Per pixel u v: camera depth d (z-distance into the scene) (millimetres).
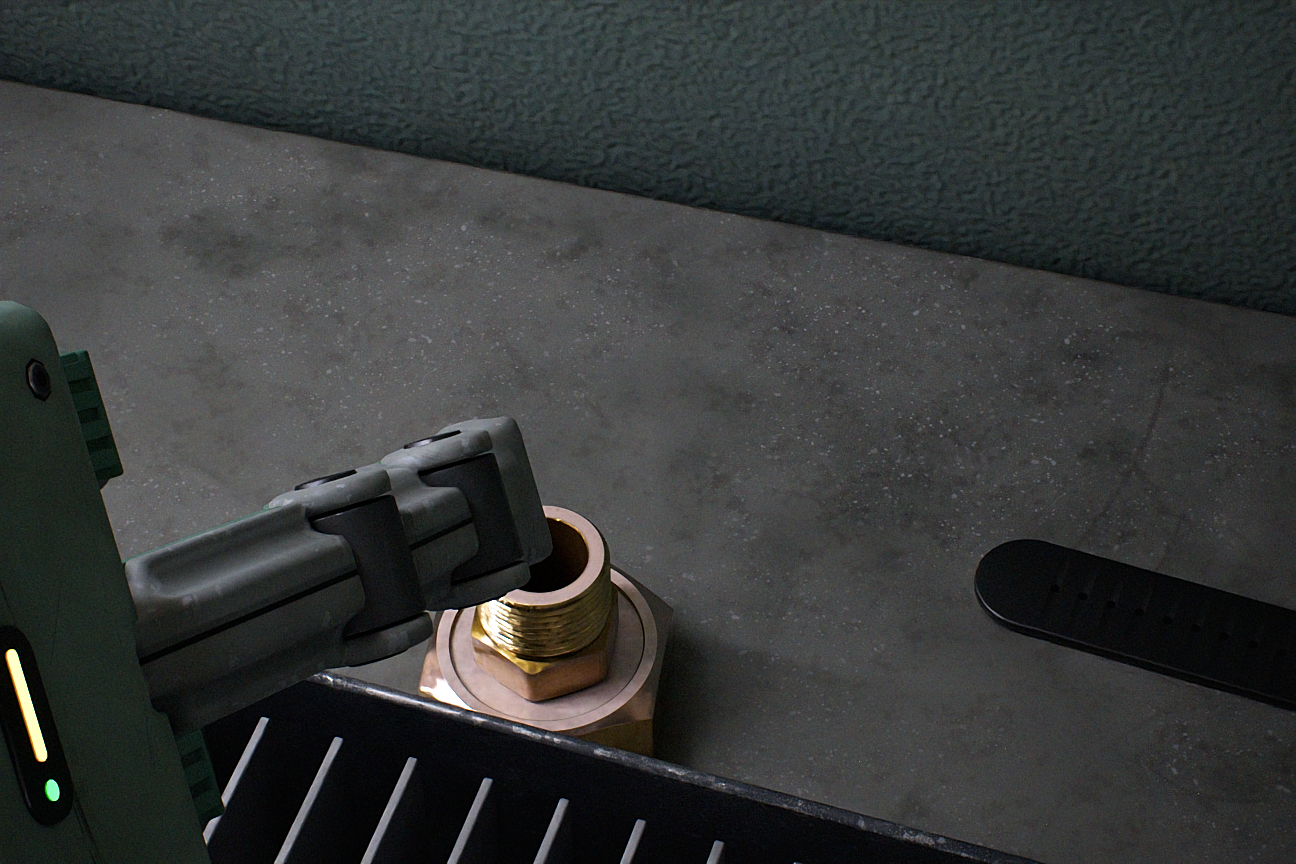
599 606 558
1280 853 568
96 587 285
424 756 521
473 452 379
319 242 679
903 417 642
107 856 274
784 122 664
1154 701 592
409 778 511
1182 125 633
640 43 657
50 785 267
